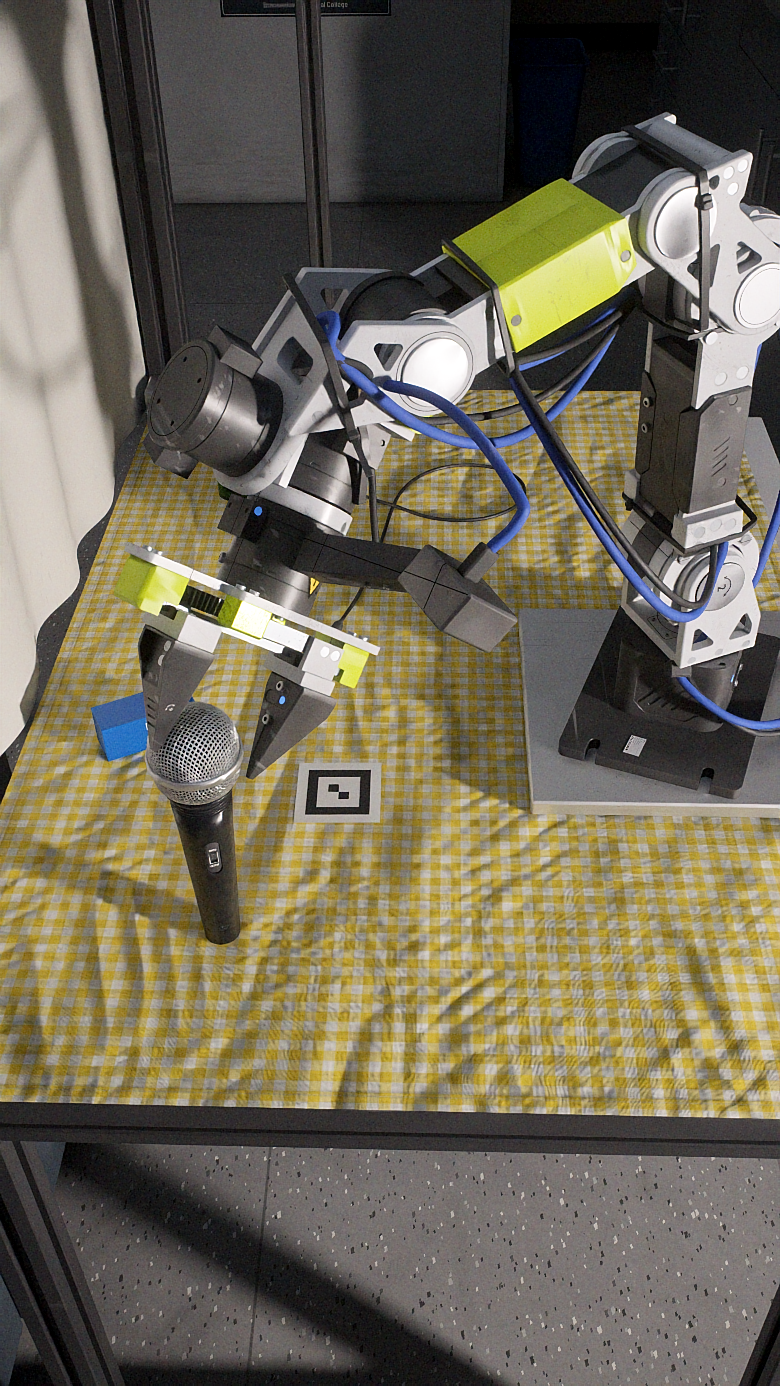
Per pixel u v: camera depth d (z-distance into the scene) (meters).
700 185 0.628
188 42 3.746
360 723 0.935
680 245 0.646
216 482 1.200
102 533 2.581
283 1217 1.469
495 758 0.905
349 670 0.730
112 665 0.990
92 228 1.136
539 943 0.778
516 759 0.904
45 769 0.900
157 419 0.634
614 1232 1.452
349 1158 1.525
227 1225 1.462
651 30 5.409
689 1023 0.733
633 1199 1.482
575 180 0.675
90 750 0.915
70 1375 0.977
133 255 1.215
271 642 0.695
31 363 0.952
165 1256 1.435
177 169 3.984
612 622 0.991
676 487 0.780
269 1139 0.734
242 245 3.773
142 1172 1.513
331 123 3.890
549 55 4.138
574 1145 0.728
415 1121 0.698
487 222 0.672
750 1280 1.408
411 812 0.865
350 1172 1.511
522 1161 1.519
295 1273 1.419
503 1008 0.742
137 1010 0.743
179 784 0.668
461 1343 1.359
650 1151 0.730
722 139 2.841
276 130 3.905
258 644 0.691
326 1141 0.734
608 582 1.069
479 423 1.284
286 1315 1.384
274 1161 1.522
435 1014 0.739
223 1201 1.484
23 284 0.959
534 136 4.019
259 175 3.993
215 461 0.636
